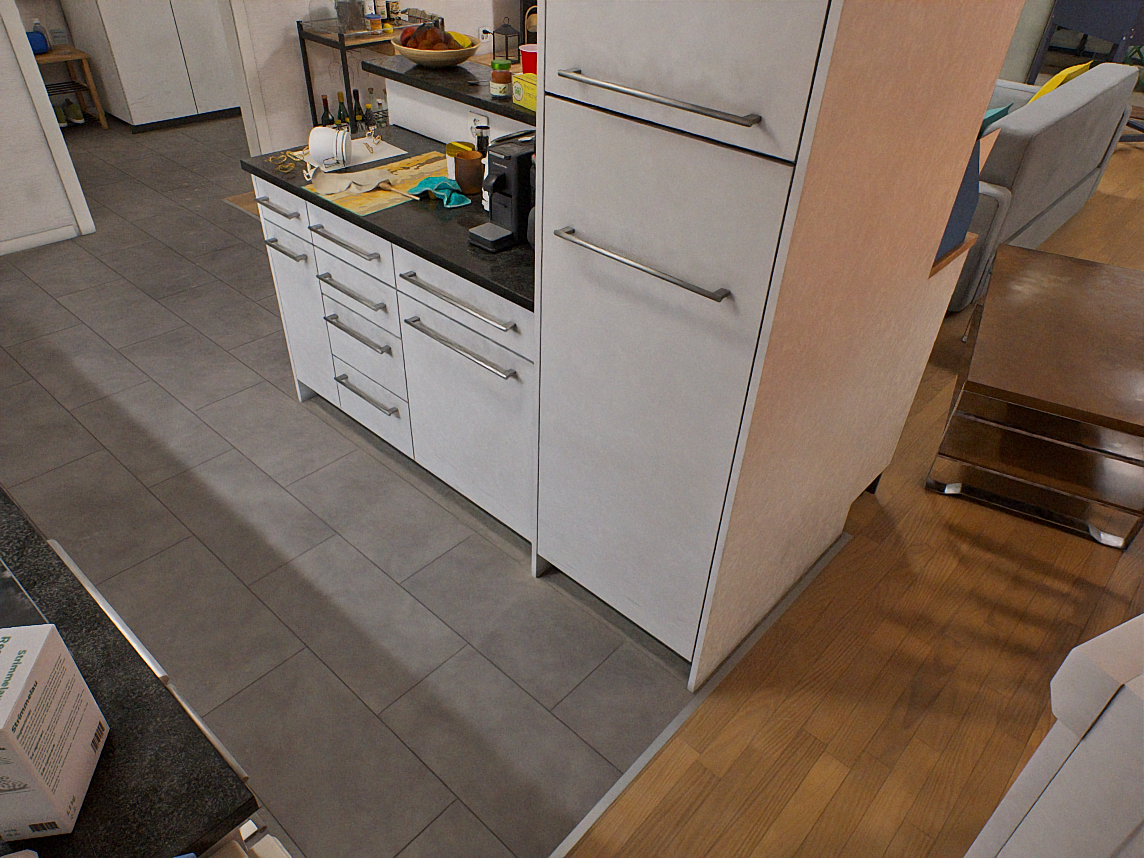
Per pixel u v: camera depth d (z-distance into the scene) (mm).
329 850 1702
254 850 908
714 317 1471
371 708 1972
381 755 1875
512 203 1976
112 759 898
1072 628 2268
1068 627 2270
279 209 2458
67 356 3174
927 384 3260
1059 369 2533
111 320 3409
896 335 2013
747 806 1812
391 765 1857
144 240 4047
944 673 2126
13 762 752
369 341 2435
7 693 751
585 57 1418
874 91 1289
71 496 2537
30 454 2692
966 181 1947
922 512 2633
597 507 1973
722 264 1408
